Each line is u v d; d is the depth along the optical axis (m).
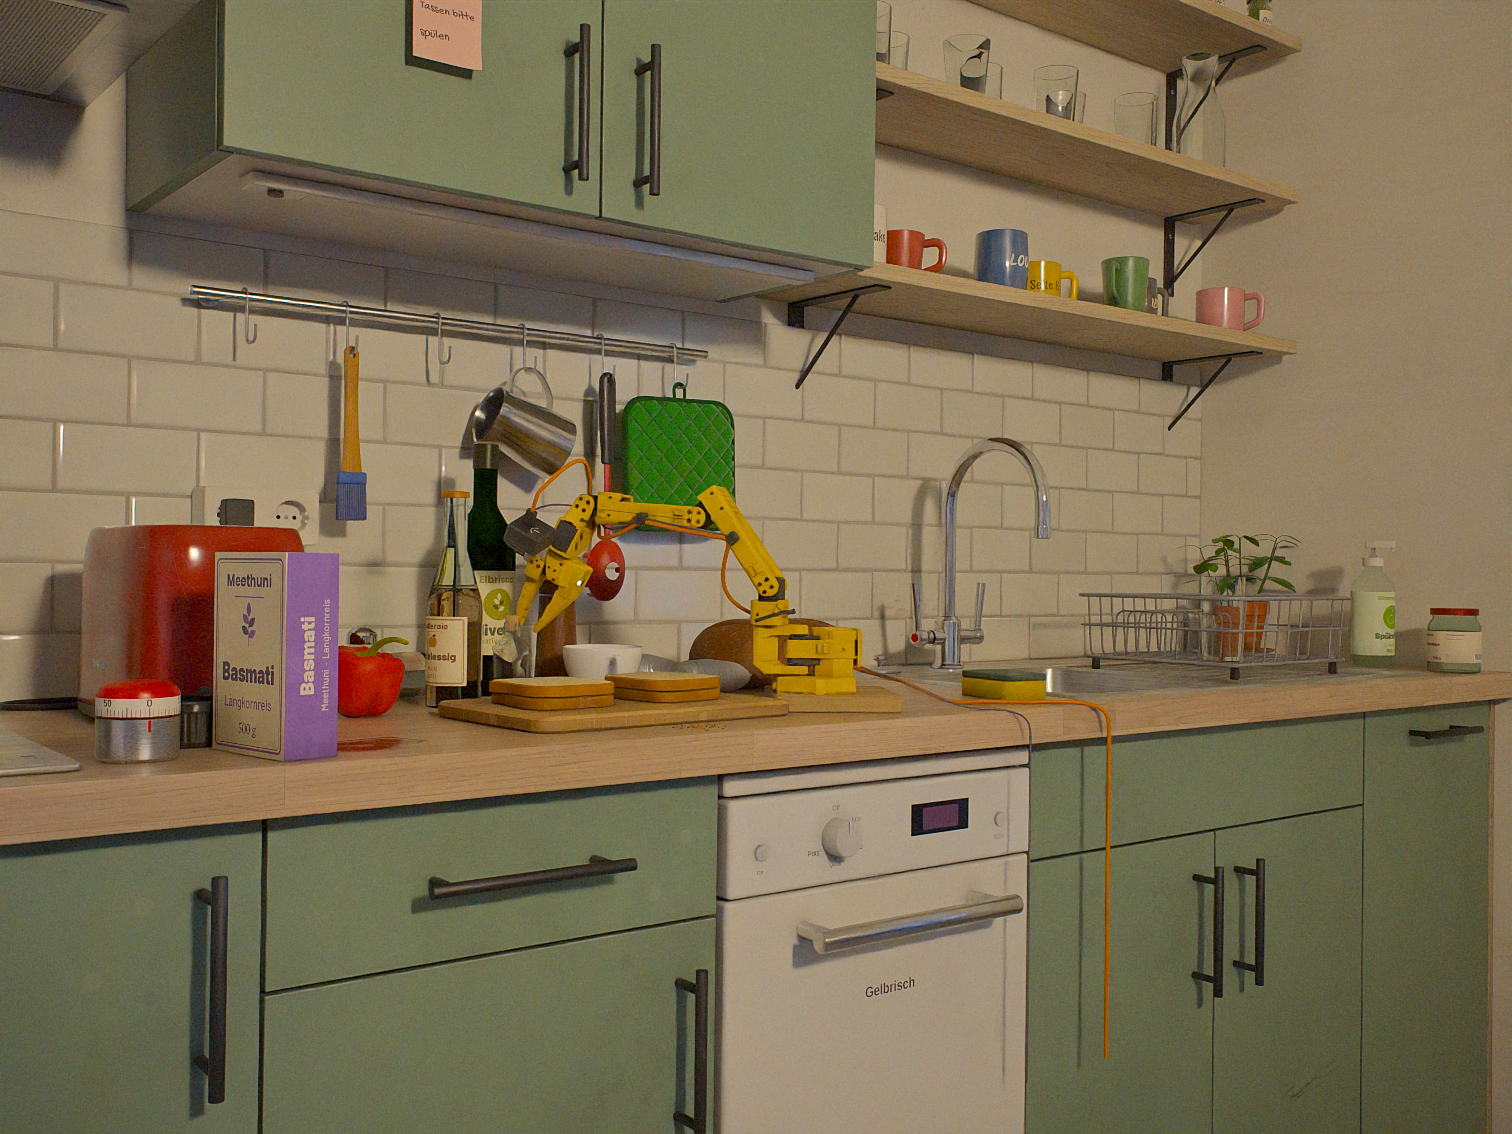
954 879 1.621
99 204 1.615
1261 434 2.776
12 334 1.555
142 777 1.054
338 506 1.711
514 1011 1.286
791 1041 1.475
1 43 1.389
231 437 1.698
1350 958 2.149
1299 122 2.721
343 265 1.781
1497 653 2.425
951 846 1.612
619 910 1.354
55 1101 1.055
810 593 2.249
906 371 2.375
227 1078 1.131
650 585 2.064
